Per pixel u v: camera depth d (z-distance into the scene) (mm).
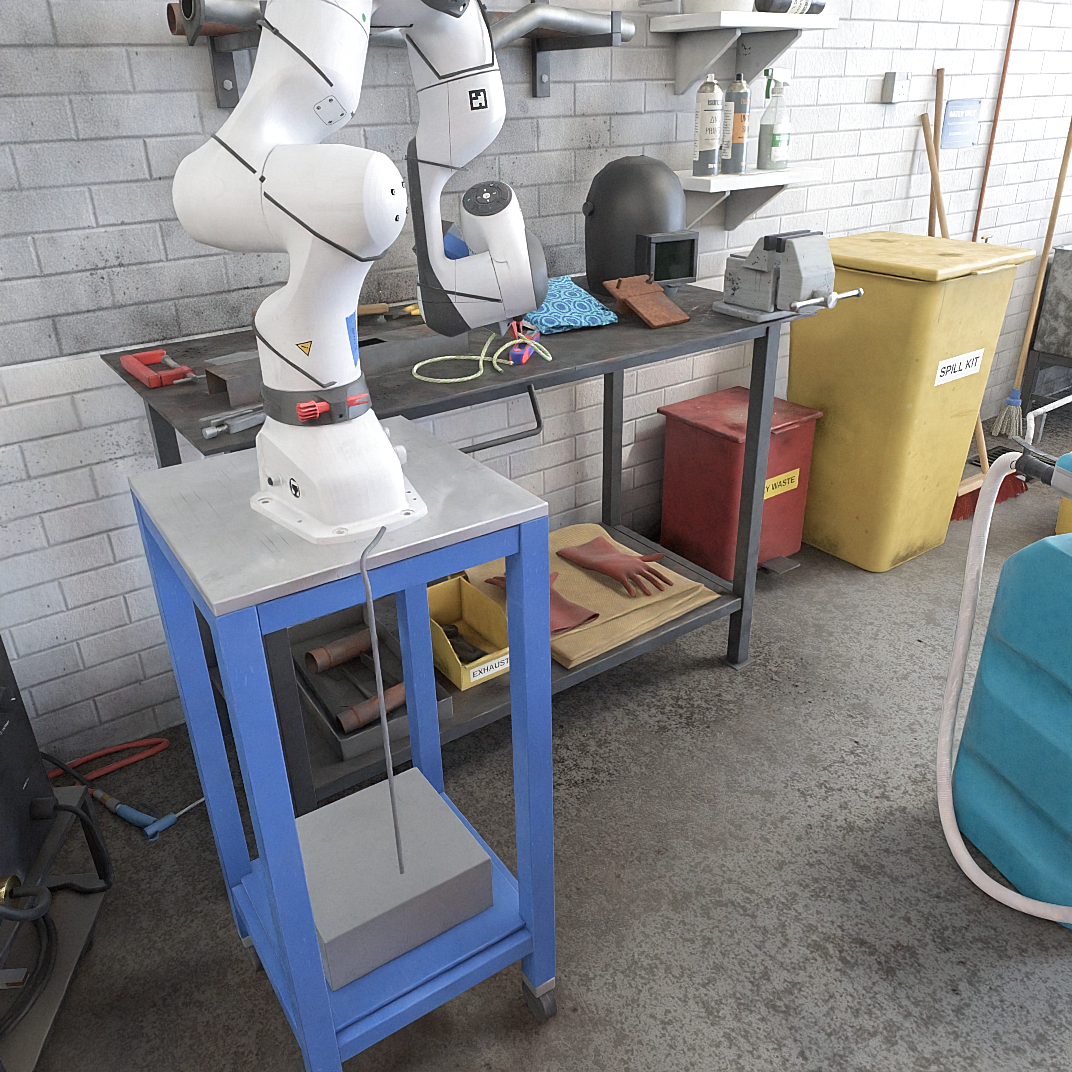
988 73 3066
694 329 1795
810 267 1749
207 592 876
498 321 1268
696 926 1593
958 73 2972
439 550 987
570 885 1681
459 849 1345
